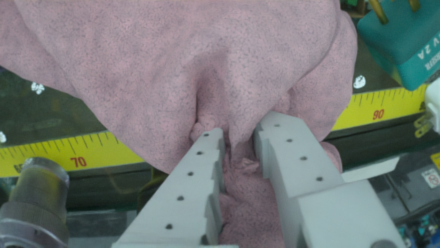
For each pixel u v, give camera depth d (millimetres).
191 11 104
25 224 117
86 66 98
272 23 93
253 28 86
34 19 84
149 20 108
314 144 88
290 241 72
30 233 115
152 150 100
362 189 57
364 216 52
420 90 179
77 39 95
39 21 85
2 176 164
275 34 91
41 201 135
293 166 81
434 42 107
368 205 54
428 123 185
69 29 92
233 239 88
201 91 107
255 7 94
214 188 81
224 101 102
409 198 1232
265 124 102
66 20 91
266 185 100
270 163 98
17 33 97
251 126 95
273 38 90
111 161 170
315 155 84
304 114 140
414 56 110
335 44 117
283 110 118
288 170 80
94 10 99
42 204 134
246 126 94
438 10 99
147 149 100
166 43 104
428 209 1188
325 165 79
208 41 85
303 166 80
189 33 94
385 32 117
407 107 186
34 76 104
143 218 72
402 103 183
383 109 183
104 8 101
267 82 90
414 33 105
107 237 1252
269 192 99
